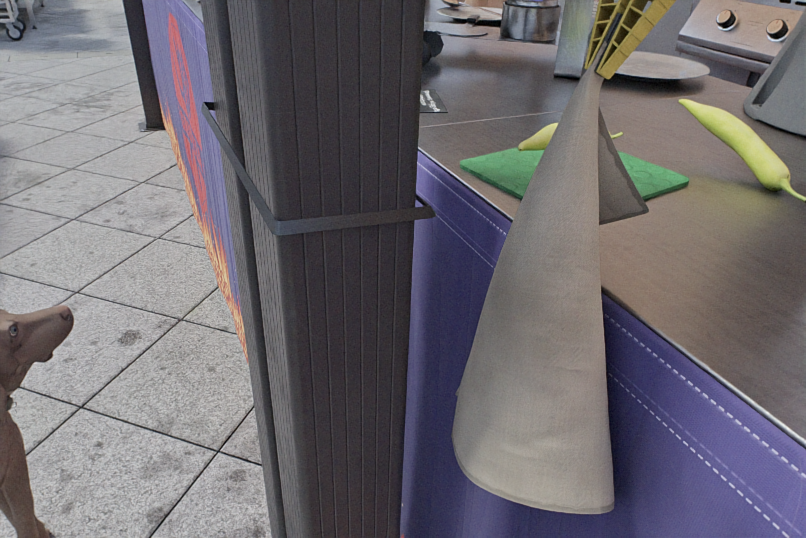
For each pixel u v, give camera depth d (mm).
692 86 901
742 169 612
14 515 1033
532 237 366
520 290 376
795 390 328
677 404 359
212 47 500
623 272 430
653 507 393
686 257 451
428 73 919
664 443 374
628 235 479
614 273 428
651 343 369
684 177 577
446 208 589
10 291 1926
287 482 524
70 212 2415
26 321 955
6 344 918
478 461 413
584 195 351
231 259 1464
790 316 389
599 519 450
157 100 3246
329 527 499
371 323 407
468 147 643
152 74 3174
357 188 351
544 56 1052
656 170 591
